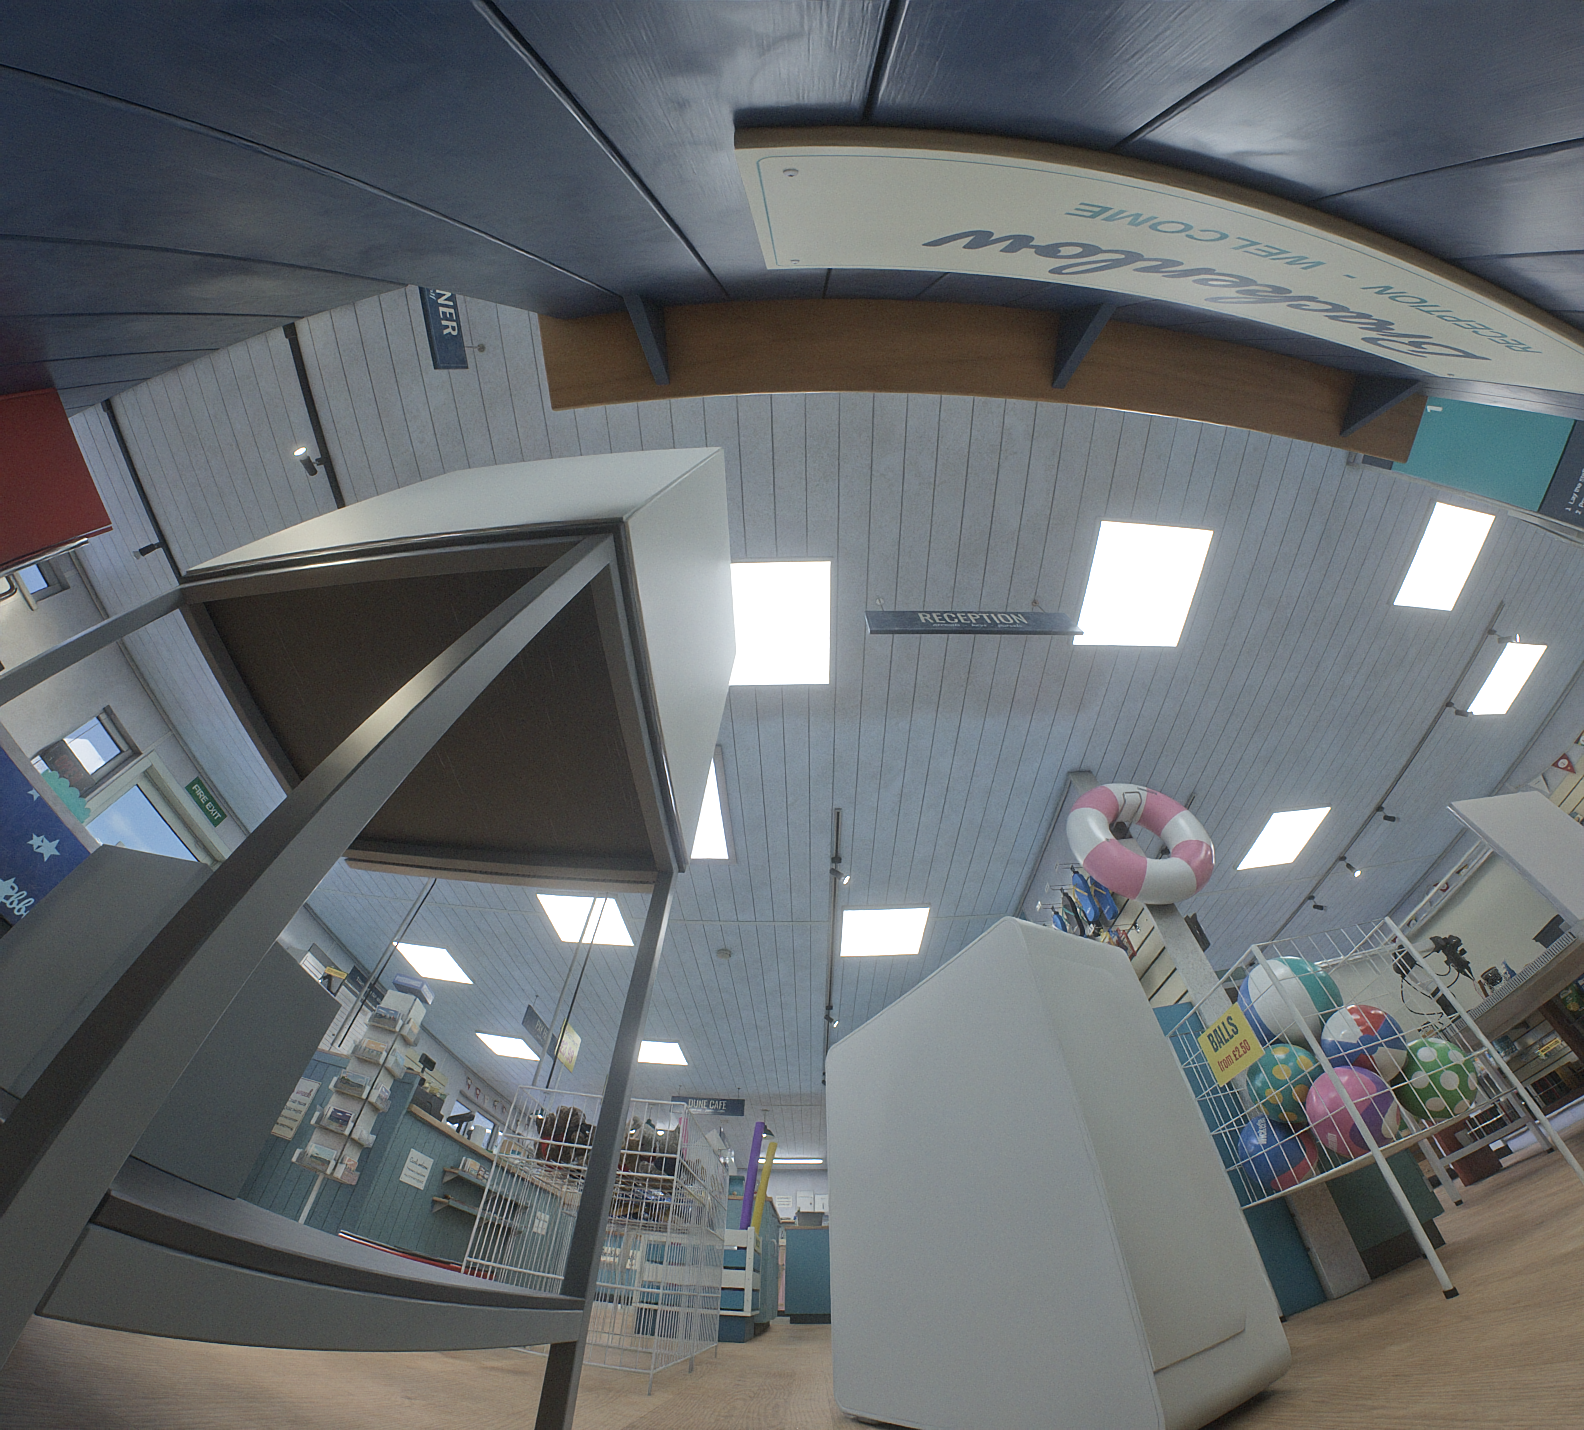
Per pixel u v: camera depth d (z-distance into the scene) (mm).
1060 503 1938
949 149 173
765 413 1784
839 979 3902
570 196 223
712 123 165
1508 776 2789
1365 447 630
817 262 373
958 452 1848
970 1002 1013
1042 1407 448
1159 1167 636
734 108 155
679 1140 1335
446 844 956
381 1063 2187
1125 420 1742
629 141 174
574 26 97
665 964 3813
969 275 433
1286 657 2291
